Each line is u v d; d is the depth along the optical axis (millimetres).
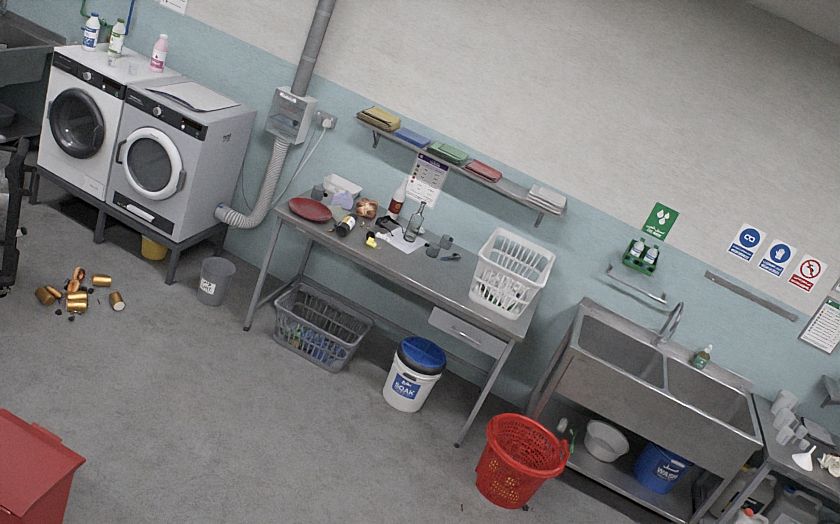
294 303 4475
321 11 4072
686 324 4106
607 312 4225
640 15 3639
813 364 3929
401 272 3777
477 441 4167
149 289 4250
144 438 3216
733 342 4047
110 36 4657
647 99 3770
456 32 3987
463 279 3994
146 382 3544
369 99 4291
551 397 4556
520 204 4201
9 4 4950
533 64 3908
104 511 2786
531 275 4326
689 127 3745
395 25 4087
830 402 3910
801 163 3611
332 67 4300
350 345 4059
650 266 3953
